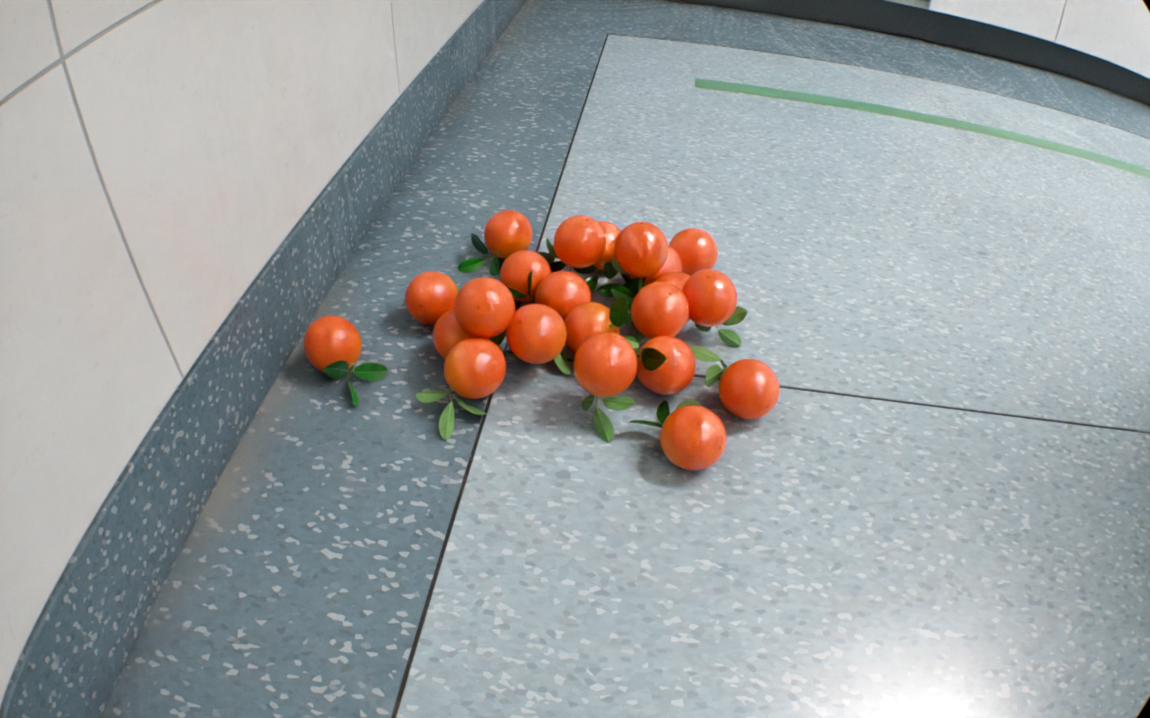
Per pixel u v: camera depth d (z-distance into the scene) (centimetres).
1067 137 136.2
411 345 80.3
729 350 81.2
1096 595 57.1
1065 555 60.7
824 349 81.8
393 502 64.9
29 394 40.3
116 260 47.9
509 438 70.9
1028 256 98.9
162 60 48.8
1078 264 98.4
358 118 88.6
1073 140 135.4
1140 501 65.0
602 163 112.1
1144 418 74.3
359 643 54.6
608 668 54.0
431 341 80.9
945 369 79.9
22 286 38.6
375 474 67.1
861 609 57.6
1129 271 98.3
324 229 82.8
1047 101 151.9
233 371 66.4
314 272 81.8
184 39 50.9
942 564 60.7
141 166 49.0
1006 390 77.5
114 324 48.7
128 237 49.0
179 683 50.6
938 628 56.0
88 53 40.5
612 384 67.3
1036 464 69.3
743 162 114.4
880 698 51.6
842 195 108.2
